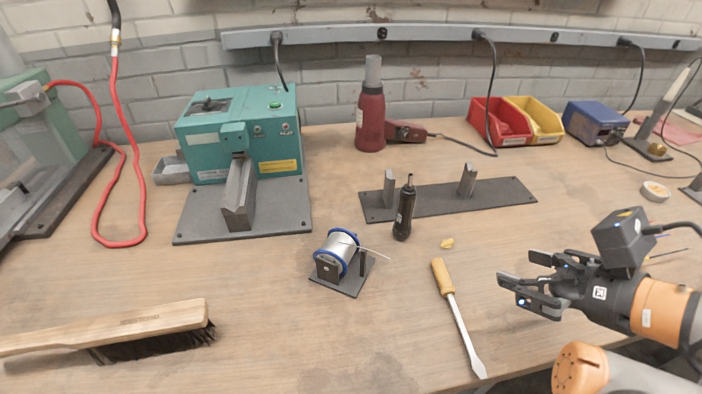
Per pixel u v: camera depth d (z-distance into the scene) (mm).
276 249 565
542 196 681
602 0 831
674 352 1083
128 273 513
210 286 499
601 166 781
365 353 417
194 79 817
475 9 810
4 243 524
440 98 980
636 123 996
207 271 523
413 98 967
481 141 873
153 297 478
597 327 432
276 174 709
